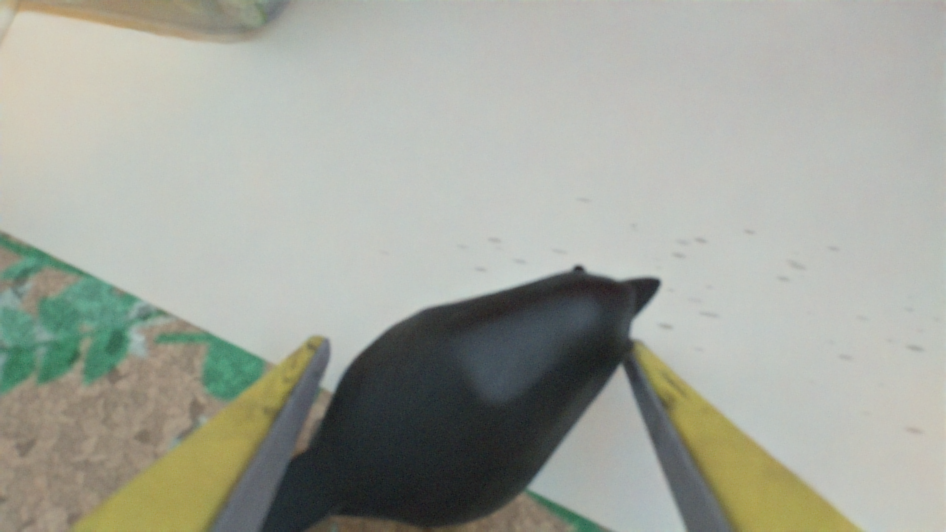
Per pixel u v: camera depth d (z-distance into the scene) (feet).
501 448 0.424
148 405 0.562
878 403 0.590
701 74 0.705
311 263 0.620
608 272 0.625
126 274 0.612
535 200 0.649
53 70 0.685
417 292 0.613
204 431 0.368
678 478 0.361
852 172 0.670
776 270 0.631
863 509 0.559
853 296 0.624
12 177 0.642
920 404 0.591
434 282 0.617
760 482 0.327
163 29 0.706
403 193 0.648
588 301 0.425
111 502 0.307
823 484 0.565
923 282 0.631
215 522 0.303
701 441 0.366
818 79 0.707
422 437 0.433
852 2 0.744
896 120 0.692
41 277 0.598
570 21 0.725
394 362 0.451
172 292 0.607
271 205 0.640
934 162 0.676
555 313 0.425
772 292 0.623
